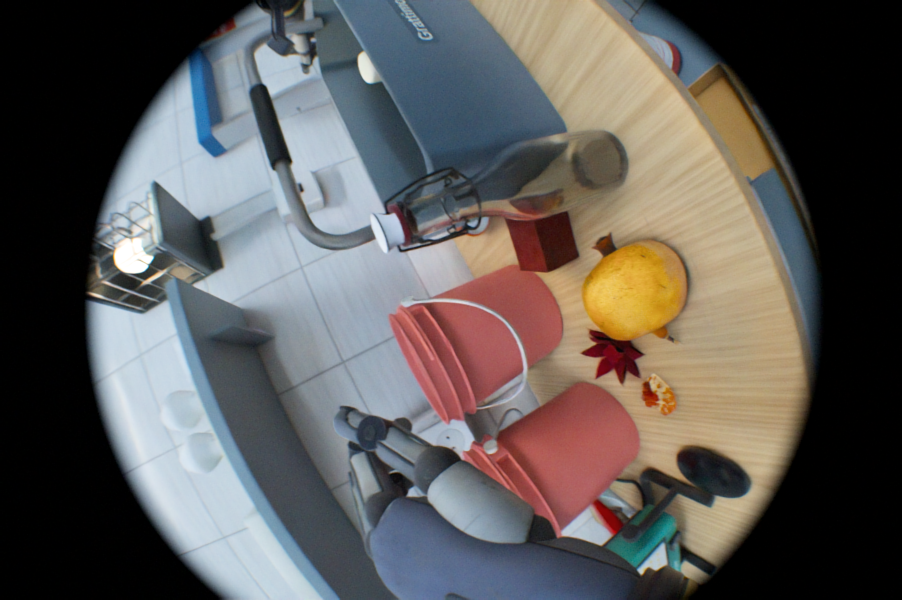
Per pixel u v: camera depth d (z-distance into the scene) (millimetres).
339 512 429
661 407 266
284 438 399
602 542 559
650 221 210
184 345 266
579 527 553
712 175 147
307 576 250
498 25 226
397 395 520
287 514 281
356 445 140
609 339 303
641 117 171
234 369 348
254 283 489
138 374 393
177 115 489
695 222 174
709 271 179
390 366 526
